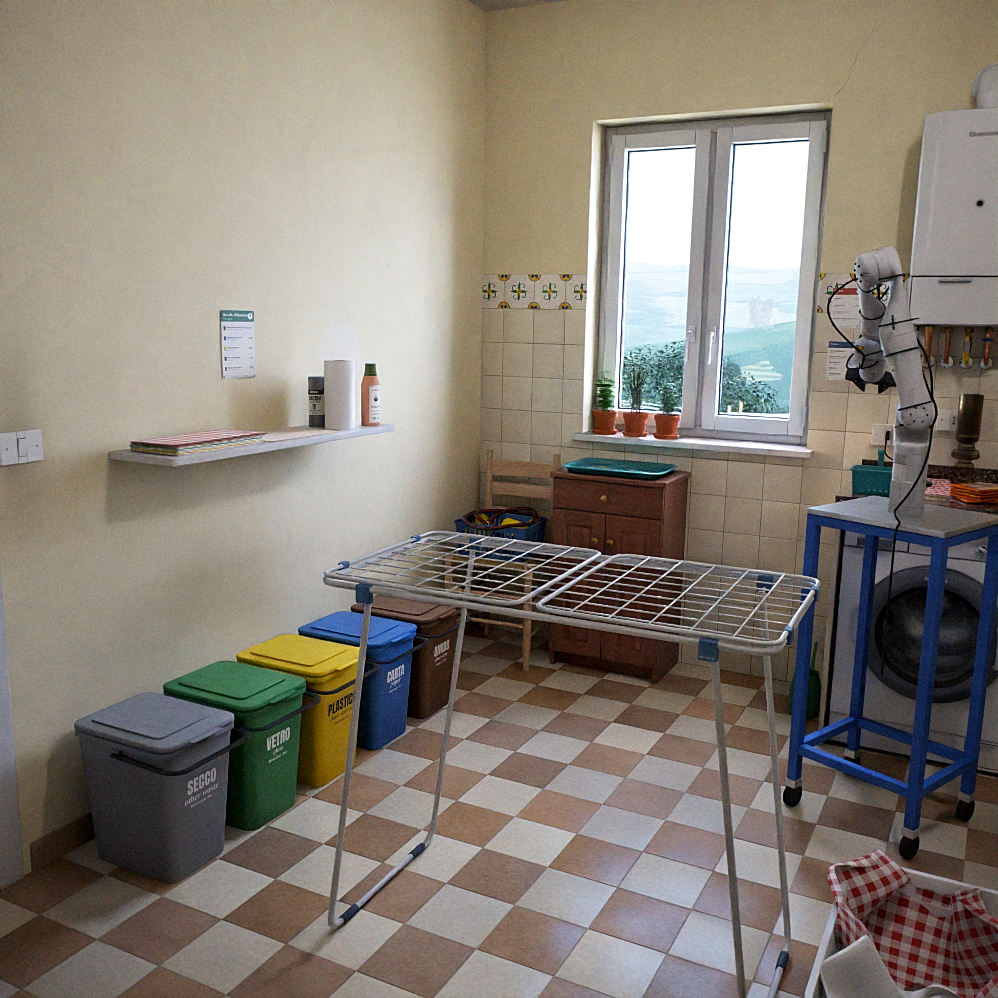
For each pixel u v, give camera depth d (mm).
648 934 2360
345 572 2230
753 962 2264
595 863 2665
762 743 3448
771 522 3974
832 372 3774
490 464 4415
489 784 3105
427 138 3892
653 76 3917
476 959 2256
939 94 3466
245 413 3122
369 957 2258
